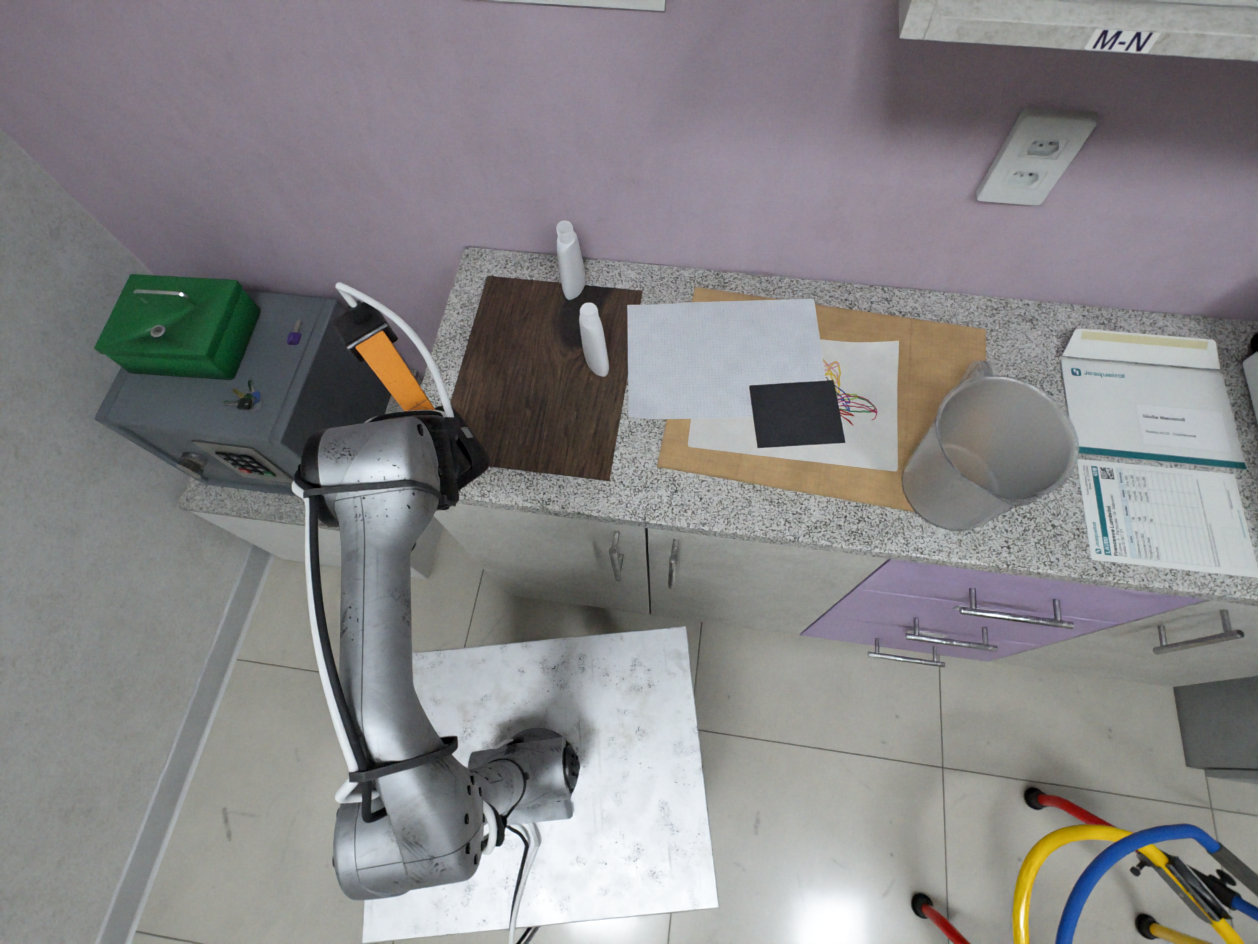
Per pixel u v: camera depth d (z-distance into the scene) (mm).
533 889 775
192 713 1559
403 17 754
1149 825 1475
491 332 1022
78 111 952
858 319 1009
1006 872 1448
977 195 851
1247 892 1420
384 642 368
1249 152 756
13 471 1087
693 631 1674
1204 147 758
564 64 778
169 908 1468
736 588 1242
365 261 1176
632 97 805
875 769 1536
